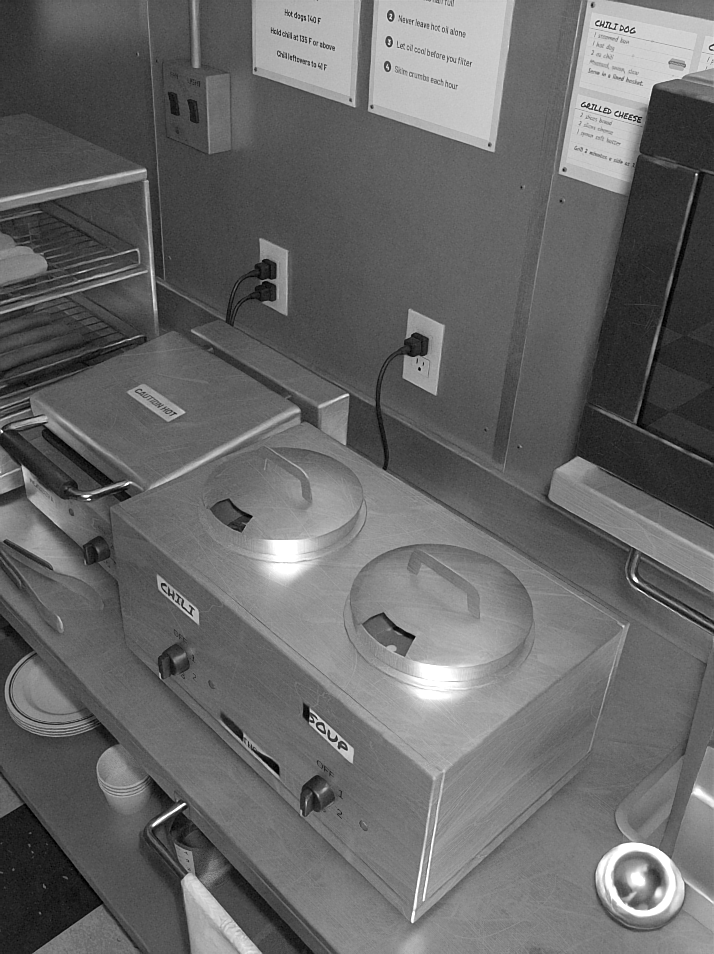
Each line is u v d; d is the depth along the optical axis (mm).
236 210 1646
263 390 1345
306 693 911
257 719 1009
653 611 1279
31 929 1852
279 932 1537
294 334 1655
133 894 1577
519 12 1120
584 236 1166
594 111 1093
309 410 1356
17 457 1244
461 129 1236
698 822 1051
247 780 1068
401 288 1425
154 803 1719
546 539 1373
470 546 1061
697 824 1048
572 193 1156
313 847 1005
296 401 1371
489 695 886
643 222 642
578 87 1097
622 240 658
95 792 1732
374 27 1279
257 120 1522
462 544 1063
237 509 1169
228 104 1551
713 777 1065
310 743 942
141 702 1151
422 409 1489
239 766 1083
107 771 1714
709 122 586
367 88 1331
